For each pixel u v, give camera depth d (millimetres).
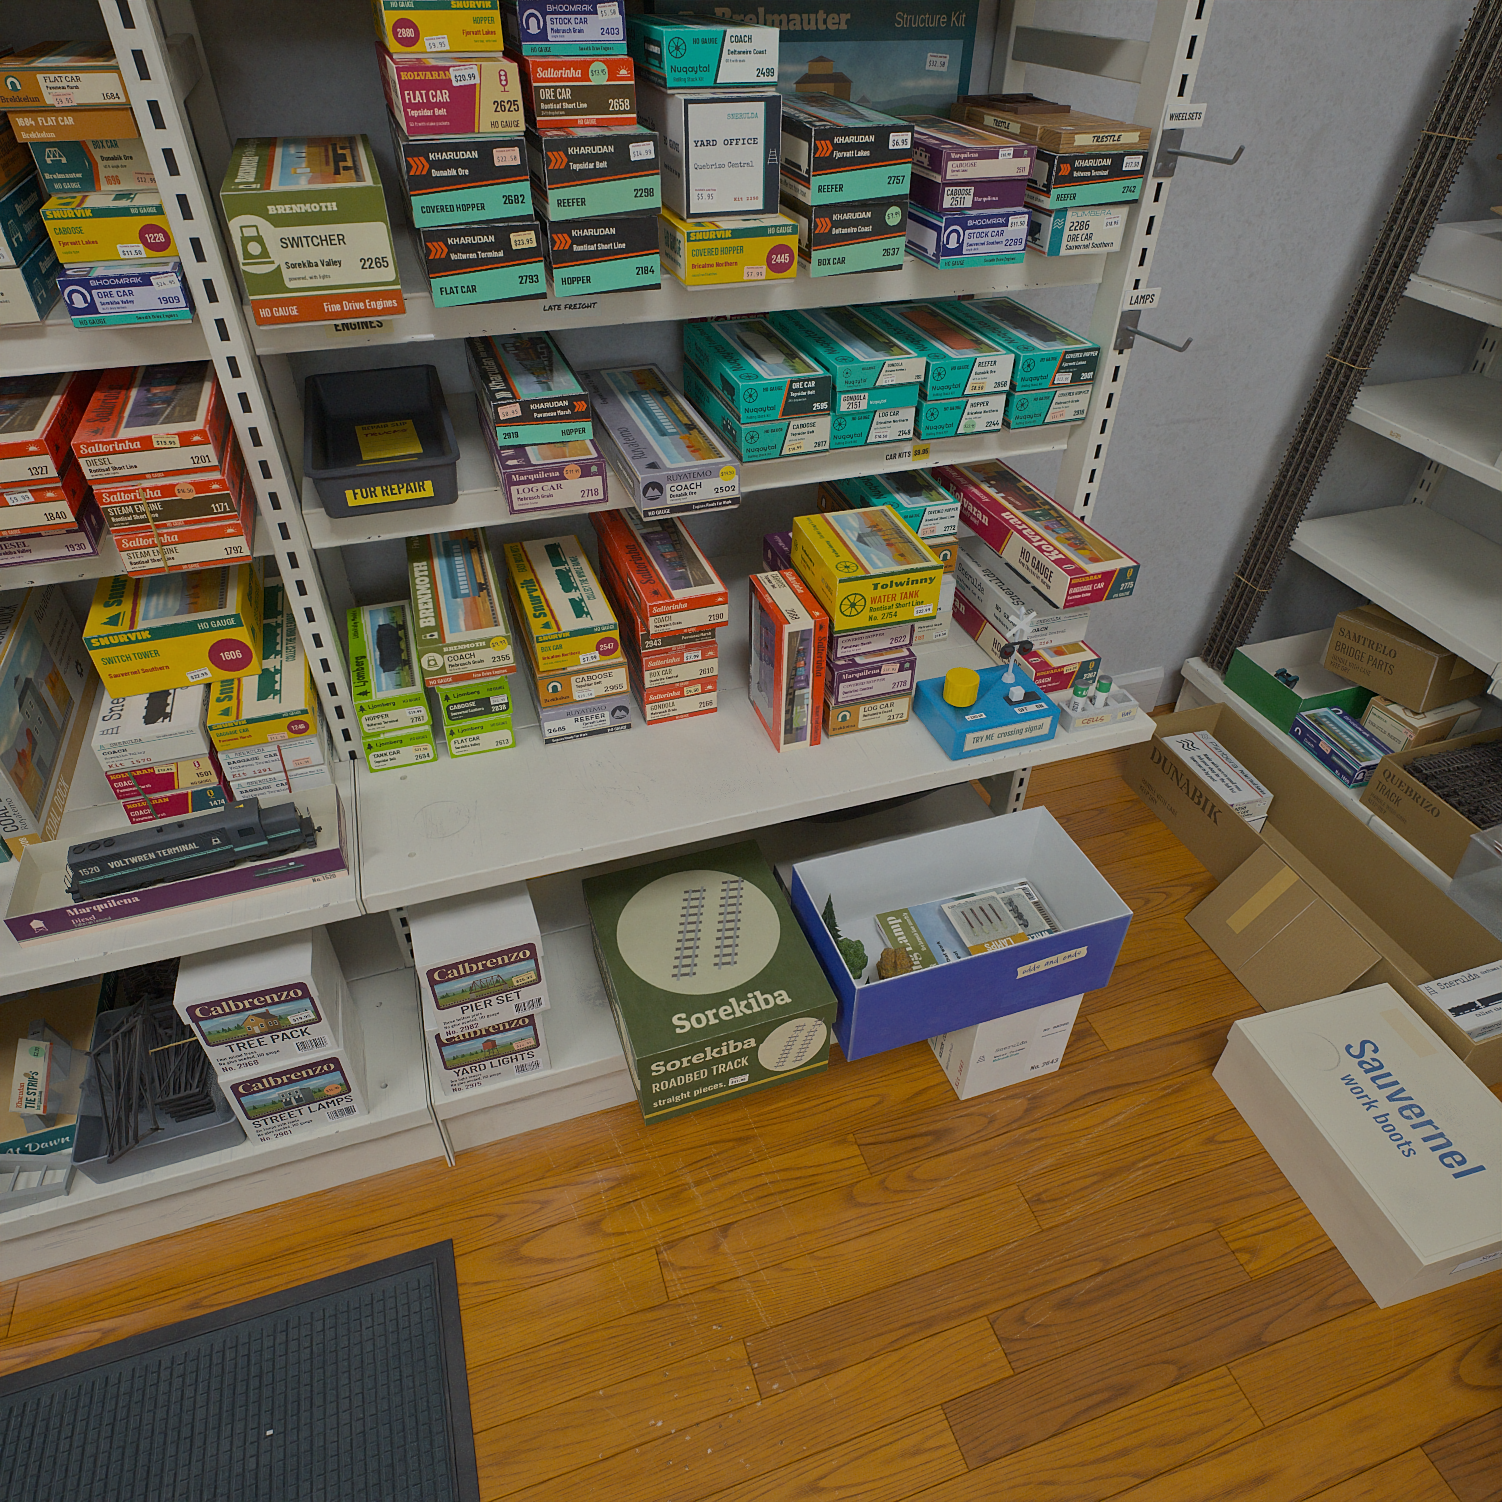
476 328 837
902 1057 1258
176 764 891
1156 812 1610
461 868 887
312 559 892
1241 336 1417
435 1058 1025
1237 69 1189
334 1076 998
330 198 693
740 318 1112
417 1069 1091
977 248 880
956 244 872
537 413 870
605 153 749
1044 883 1233
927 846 1176
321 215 697
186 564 789
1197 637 1767
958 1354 995
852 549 950
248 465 810
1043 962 1071
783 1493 904
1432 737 1478
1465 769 1389
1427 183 1269
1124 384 1403
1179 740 1625
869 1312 1024
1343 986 1255
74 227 700
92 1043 1056
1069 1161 1153
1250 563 1597
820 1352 995
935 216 868
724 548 1355
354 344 814
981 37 1080
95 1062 1016
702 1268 1056
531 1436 936
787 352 980
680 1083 1016
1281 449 1567
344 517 867
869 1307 1028
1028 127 899
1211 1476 918
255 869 842
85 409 831
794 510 1355
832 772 995
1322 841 1499
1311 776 1521
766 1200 1114
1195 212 1281
